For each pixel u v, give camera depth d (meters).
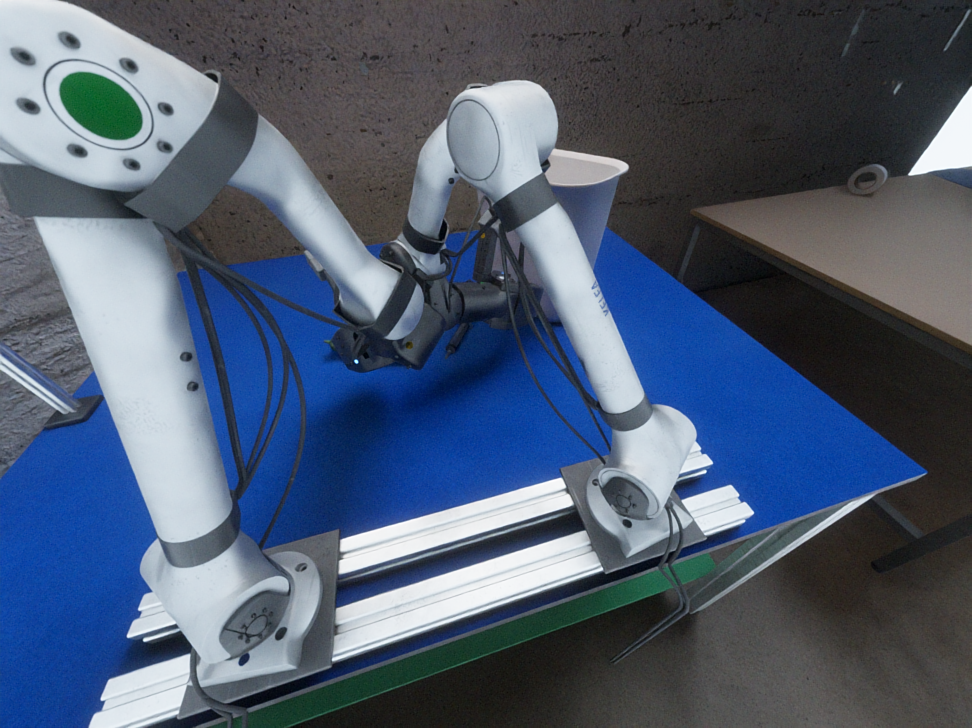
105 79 0.140
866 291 1.034
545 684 0.986
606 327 0.314
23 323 1.026
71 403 0.633
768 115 1.744
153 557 0.291
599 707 0.948
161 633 0.383
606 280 0.942
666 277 0.944
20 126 0.128
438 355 0.735
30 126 0.130
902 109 1.956
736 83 1.600
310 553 0.411
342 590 0.422
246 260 1.481
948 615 1.073
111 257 0.177
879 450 0.539
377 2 1.110
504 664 1.020
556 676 0.997
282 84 1.175
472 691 0.980
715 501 0.448
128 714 0.319
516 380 0.674
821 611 1.090
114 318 0.180
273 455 0.566
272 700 0.354
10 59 0.122
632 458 0.341
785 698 0.950
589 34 1.316
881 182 1.564
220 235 1.397
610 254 1.054
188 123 0.165
